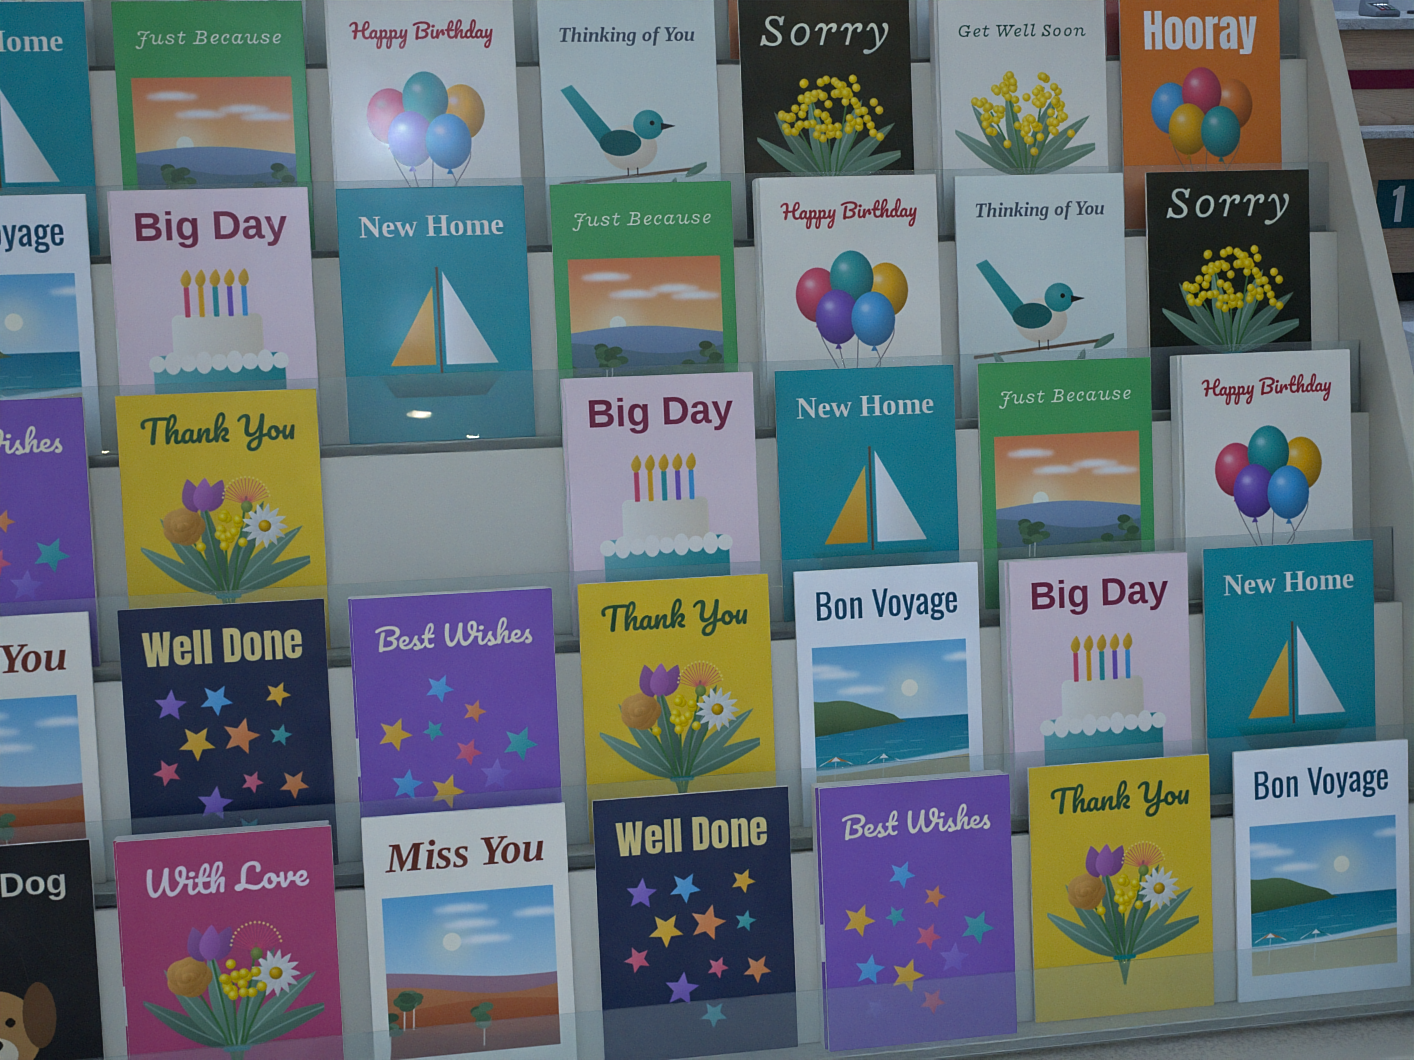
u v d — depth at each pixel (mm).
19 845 1025
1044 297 1228
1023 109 1244
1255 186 1247
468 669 1087
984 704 1160
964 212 1215
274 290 1131
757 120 1228
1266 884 1153
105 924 1038
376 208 1151
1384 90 5577
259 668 1079
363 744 1079
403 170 1178
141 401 1096
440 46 1177
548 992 1080
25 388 1123
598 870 1081
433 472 1131
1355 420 1232
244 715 1080
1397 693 1207
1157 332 1243
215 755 1078
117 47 1156
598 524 1134
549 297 1176
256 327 1130
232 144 1172
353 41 1168
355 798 1098
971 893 1106
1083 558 1147
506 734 1093
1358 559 1192
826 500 1171
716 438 1143
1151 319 1241
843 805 1090
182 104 1165
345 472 1122
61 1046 1036
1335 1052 1128
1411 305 5765
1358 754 1157
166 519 1103
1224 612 1179
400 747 1083
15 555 1077
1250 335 1254
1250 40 1282
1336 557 1189
